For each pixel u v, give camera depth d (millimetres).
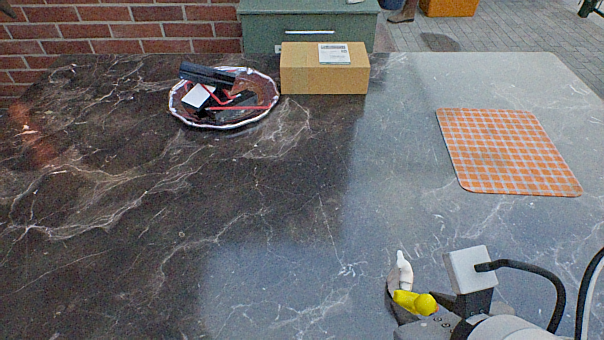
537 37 3420
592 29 3550
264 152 917
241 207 789
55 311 624
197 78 1025
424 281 665
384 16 3765
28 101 1079
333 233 741
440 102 1075
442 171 868
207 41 1806
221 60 1256
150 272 678
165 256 702
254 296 644
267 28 1342
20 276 672
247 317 618
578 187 828
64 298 641
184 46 1823
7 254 705
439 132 974
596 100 1083
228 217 770
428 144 939
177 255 704
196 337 594
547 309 627
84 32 1765
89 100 1082
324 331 601
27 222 760
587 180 847
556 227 751
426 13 3749
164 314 621
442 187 831
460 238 732
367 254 706
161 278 669
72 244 722
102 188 829
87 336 595
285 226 753
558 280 285
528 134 964
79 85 1142
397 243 724
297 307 630
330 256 702
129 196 812
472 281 312
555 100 1083
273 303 635
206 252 709
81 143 942
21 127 990
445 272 678
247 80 1159
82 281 665
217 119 1010
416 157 904
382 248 715
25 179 849
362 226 753
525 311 625
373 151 919
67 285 659
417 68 1217
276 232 742
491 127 985
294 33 1312
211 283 662
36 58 1857
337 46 1131
